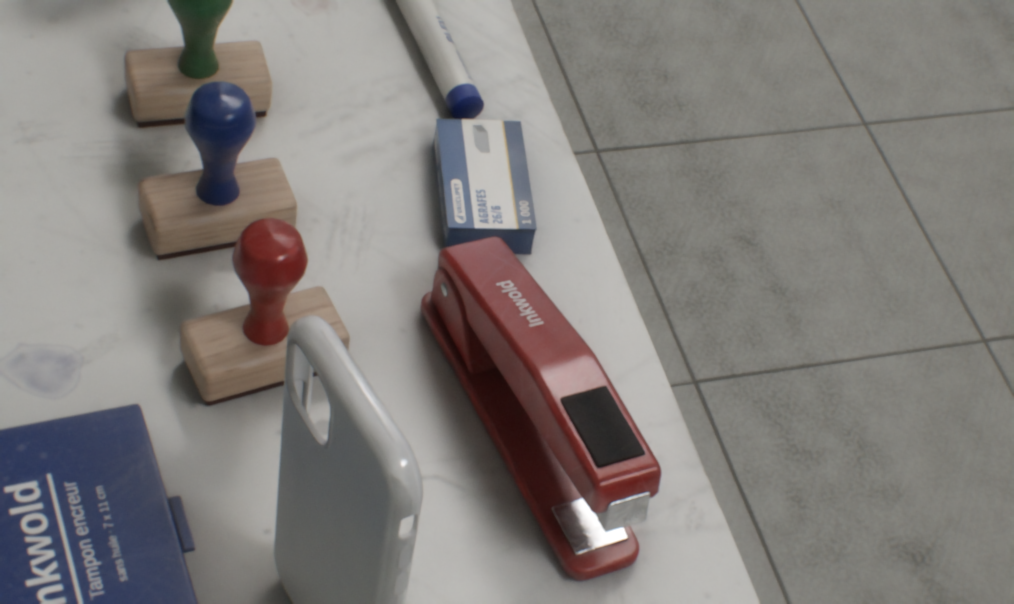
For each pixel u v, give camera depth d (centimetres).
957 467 173.5
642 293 181.7
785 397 175.9
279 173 78.9
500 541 71.3
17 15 86.0
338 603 63.0
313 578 64.5
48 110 82.4
